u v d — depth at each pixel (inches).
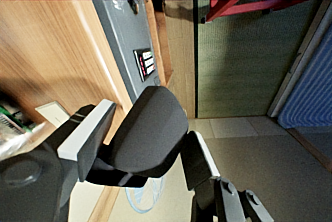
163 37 22.86
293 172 21.48
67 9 2.68
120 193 23.23
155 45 14.36
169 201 21.06
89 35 3.15
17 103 5.38
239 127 35.53
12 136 7.17
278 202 17.88
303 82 25.46
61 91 4.64
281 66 27.04
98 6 5.27
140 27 10.20
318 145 25.43
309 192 18.05
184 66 29.96
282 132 30.96
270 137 30.23
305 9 19.02
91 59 3.63
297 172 21.31
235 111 38.71
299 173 21.07
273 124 34.28
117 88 4.61
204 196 1.98
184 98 36.96
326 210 15.54
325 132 28.27
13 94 4.95
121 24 6.90
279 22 21.06
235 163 25.72
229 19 21.91
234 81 31.45
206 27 23.38
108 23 5.81
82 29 3.01
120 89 4.84
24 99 5.13
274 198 18.50
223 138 32.78
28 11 2.70
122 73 7.89
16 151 7.33
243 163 25.35
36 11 2.71
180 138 2.79
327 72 23.10
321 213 15.40
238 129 34.86
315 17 19.07
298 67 24.35
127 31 7.71
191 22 22.98
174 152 2.65
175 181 24.35
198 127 38.33
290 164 22.98
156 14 20.10
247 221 16.64
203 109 39.35
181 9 21.51
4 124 5.04
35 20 2.85
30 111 5.75
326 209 15.64
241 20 21.76
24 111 5.80
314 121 31.52
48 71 4.00
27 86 4.55
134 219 19.00
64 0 2.55
